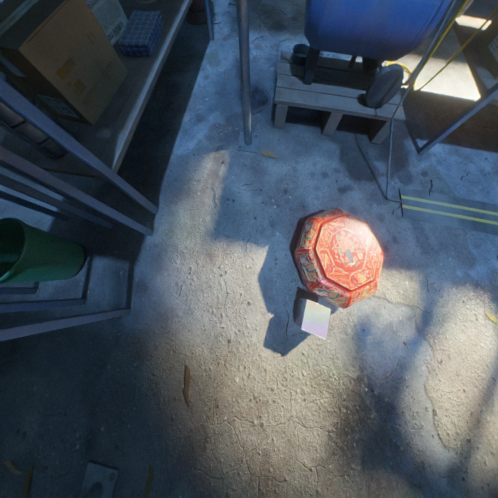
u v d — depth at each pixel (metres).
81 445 0.528
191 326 0.628
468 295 0.669
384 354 0.609
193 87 0.976
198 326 0.629
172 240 0.719
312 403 0.567
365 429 0.549
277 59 1.053
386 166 0.836
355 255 0.549
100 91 0.547
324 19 0.547
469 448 0.535
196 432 0.543
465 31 0.701
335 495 0.503
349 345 0.616
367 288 0.531
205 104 0.938
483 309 0.655
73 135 0.542
